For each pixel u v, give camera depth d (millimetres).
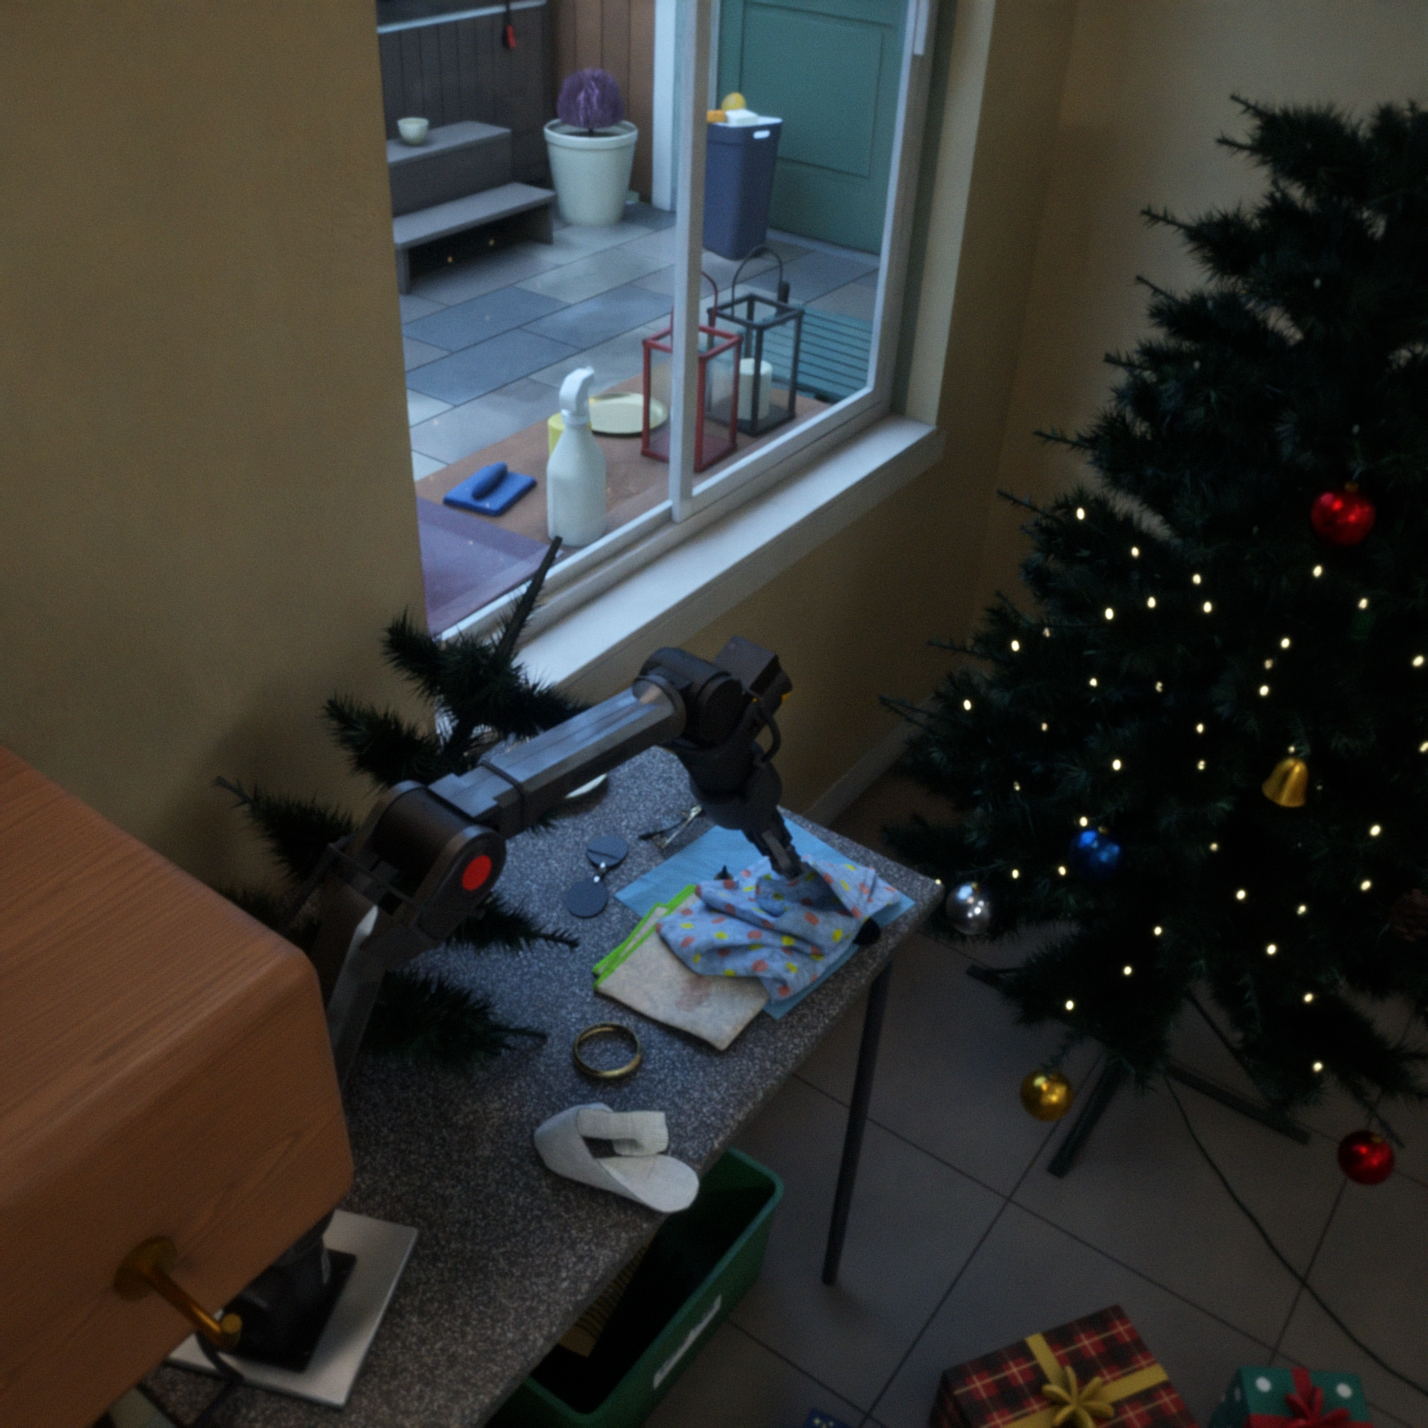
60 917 455
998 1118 2141
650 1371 1650
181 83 1013
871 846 2645
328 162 1151
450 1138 1190
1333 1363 1826
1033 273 2496
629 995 1321
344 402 1271
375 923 923
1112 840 1577
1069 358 2532
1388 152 1493
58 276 993
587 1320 1748
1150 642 1609
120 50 964
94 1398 434
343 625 1383
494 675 1137
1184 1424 1623
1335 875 1704
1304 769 1464
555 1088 1239
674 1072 1259
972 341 2392
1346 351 1553
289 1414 988
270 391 1195
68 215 981
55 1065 406
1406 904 1534
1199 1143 2101
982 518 2763
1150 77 2216
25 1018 420
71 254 995
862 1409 1758
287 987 442
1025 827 1783
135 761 1227
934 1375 1799
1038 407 2616
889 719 2760
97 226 1003
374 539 1372
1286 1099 1655
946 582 2732
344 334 1239
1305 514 1532
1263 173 2183
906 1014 2307
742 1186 1851
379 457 1335
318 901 1416
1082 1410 1617
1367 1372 1816
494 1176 1161
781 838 1291
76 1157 390
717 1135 1205
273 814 1107
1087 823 1814
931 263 2257
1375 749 1734
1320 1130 2141
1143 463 1601
